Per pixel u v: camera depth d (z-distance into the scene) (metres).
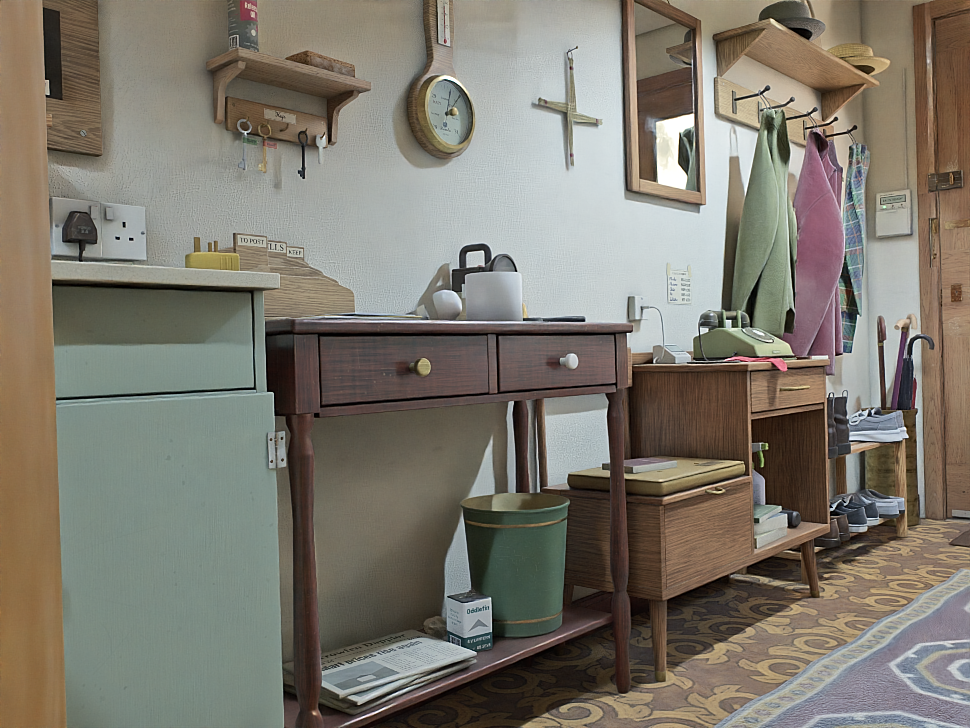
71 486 1.041
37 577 0.173
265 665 1.230
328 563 1.751
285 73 1.599
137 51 1.479
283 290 1.503
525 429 2.117
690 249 2.799
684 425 2.396
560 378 1.773
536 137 2.245
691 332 2.796
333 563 1.760
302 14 1.725
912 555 3.132
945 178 3.686
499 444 2.125
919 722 1.739
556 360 1.765
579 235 2.372
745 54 3.075
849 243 3.426
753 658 2.140
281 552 1.671
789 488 2.714
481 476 2.078
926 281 3.751
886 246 3.872
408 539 1.907
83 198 1.410
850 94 3.496
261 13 1.657
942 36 3.702
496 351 1.644
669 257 2.706
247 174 1.630
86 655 1.051
